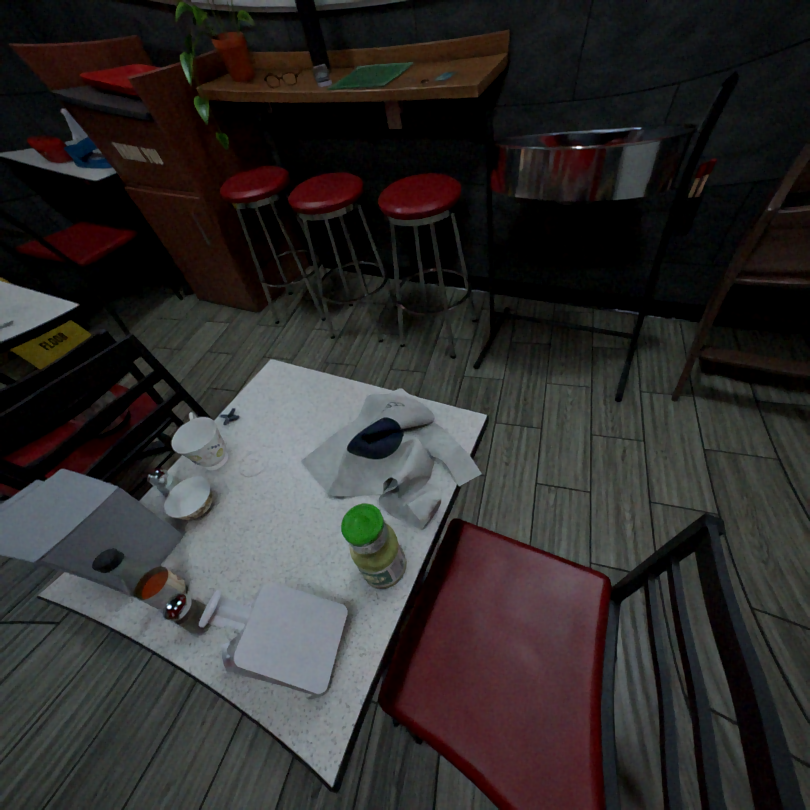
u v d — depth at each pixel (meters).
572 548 1.429
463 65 1.637
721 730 1.151
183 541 0.823
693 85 1.518
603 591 0.903
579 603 0.893
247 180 2.068
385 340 2.289
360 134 2.114
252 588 0.741
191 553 0.804
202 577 0.770
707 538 0.618
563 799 0.745
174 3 2.147
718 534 0.612
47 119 2.675
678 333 1.995
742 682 0.540
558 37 1.563
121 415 1.444
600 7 1.493
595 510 1.502
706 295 1.930
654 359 1.913
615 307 2.151
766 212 1.279
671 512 1.461
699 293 1.935
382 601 0.693
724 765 1.125
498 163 1.375
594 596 0.898
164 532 0.786
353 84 1.708
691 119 1.564
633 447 1.641
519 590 0.925
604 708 0.826
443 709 0.816
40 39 2.671
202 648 0.695
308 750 0.595
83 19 2.480
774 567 1.339
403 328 2.156
